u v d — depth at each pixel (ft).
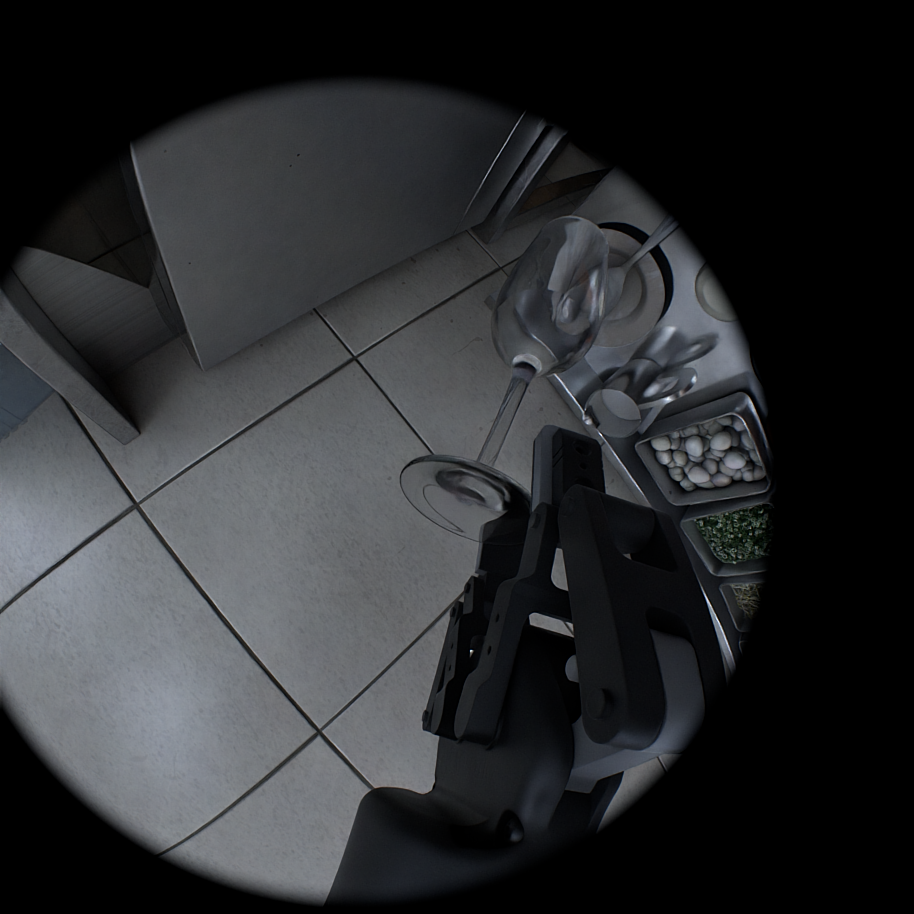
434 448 1.468
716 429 1.217
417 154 0.906
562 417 1.641
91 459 1.184
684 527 1.538
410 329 1.550
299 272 1.069
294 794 1.125
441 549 1.394
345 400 1.423
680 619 0.192
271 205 0.768
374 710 1.234
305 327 1.446
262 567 1.245
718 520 1.405
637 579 0.208
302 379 1.402
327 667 1.229
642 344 1.377
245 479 1.287
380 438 1.425
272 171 0.684
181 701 1.110
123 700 1.071
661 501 1.584
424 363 1.532
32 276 0.717
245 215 0.746
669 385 1.384
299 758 1.152
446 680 0.413
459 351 1.583
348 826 1.136
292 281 1.086
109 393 1.133
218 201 0.667
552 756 0.208
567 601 0.303
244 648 1.186
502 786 0.237
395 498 1.393
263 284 1.006
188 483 1.243
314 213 0.882
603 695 0.164
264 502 1.286
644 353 1.393
